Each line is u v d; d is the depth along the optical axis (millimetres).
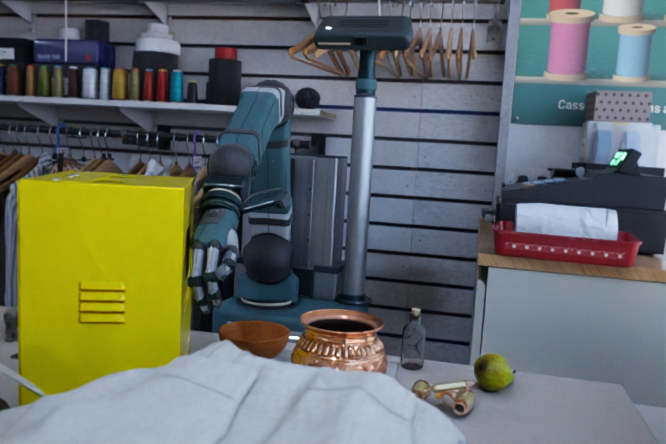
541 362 1301
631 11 1926
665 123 1940
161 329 838
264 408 516
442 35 1975
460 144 2205
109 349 831
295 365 564
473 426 877
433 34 2183
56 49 2345
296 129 2328
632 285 1245
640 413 1036
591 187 1413
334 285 1524
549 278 1279
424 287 2289
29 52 2410
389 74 2231
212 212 933
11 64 2312
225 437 480
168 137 2138
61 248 805
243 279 1457
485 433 857
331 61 2272
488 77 2159
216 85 2233
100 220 808
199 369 545
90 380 833
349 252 1497
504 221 1445
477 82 2183
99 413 469
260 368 552
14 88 2313
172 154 2464
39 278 805
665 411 1050
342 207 1572
